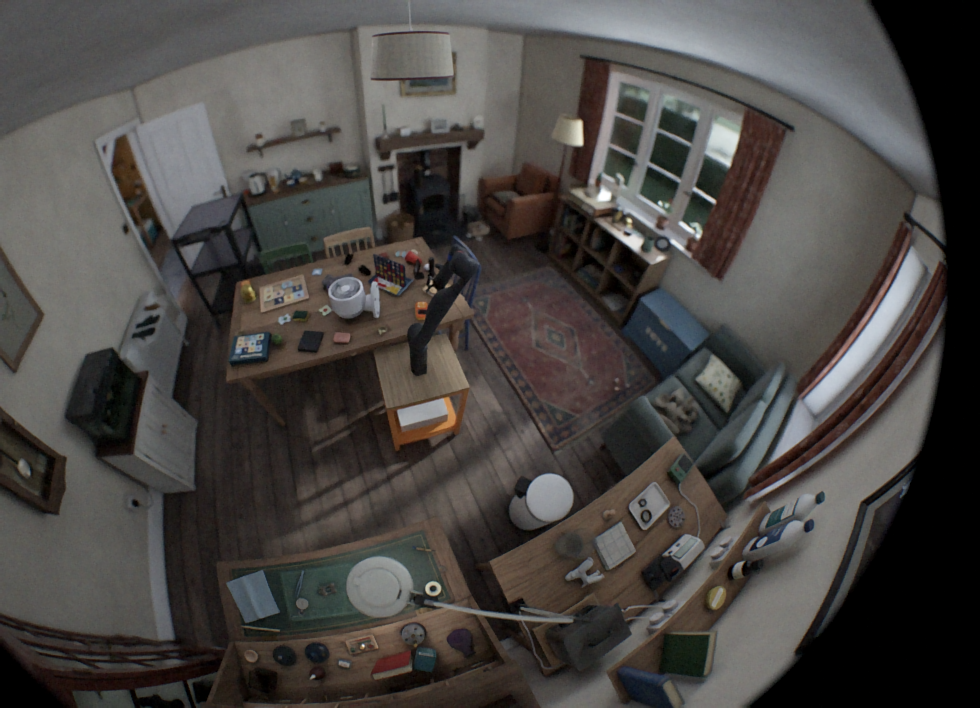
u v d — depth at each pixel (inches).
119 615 21.61
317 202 126.56
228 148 114.11
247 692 14.75
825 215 29.23
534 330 104.22
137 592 31.17
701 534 27.12
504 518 60.23
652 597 22.48
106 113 66.16
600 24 52.69
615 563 28.86
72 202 52.37
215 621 37.18
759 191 47.76
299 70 105.18
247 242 108.15
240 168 121.41
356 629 26.35
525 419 80.09
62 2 7.25
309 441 78.32
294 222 128.13
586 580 27.59
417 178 137.59
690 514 30.75
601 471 64.96
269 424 81.63
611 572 28.22
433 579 32.31
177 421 69.39
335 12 57.33
